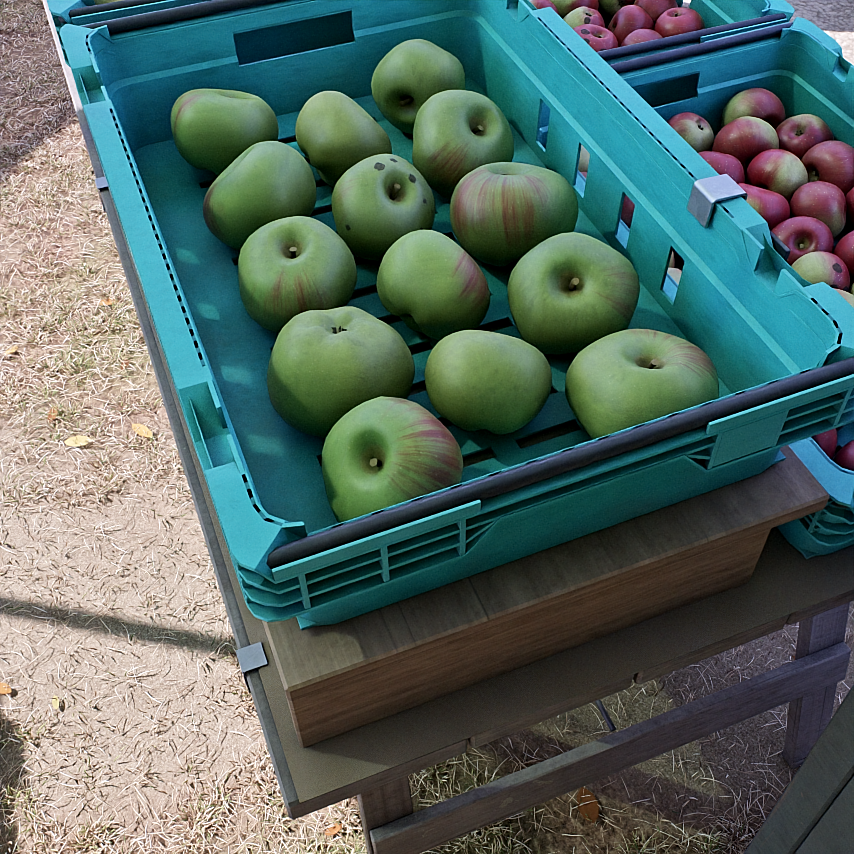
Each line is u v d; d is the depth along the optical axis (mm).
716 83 1163
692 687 1584
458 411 655
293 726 735
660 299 790
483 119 850
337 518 623
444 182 843
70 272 2247
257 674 765
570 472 557
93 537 1779
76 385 2021
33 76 2791
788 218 1042
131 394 2003
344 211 782
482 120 850
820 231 997
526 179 765
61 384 2023
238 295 805
